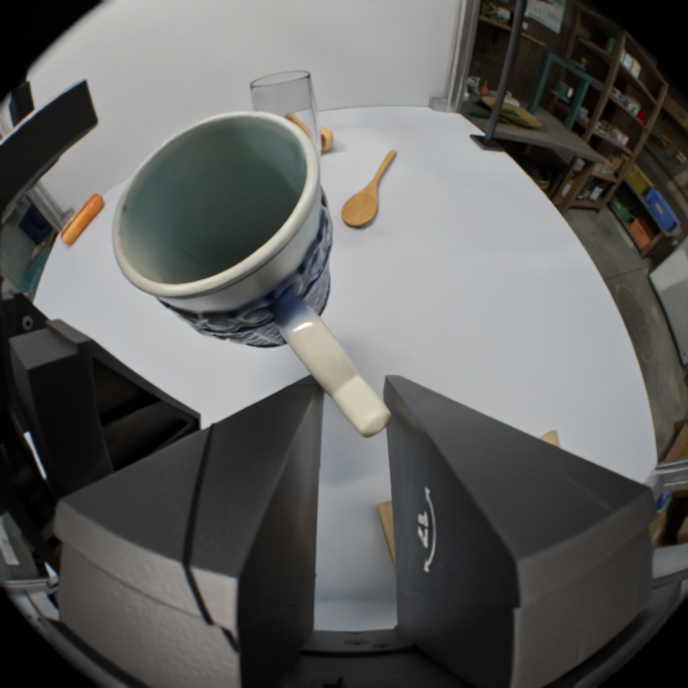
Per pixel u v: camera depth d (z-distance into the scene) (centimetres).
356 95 48.4
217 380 28.3
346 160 41.5
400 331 29.9
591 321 30.1
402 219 35.8
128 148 39.5
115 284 33.9
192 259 12.7
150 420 8.9
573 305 31.0
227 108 43.0
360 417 7.8
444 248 34.0
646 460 21.6
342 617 18.8
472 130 48.5
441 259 33.3
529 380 27.5
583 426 25.1
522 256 33.8
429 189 38.4
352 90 46.8
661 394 99.8
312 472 6.7
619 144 80.4
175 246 10.7
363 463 25.2
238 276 6.2
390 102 51.5
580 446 24.2
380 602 19.5
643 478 20.6
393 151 41.3
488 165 42.3
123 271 5.9
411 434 5.9
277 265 7.1
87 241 39.3
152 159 6.3
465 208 37.0
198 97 36.9
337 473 24.9
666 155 62.7
